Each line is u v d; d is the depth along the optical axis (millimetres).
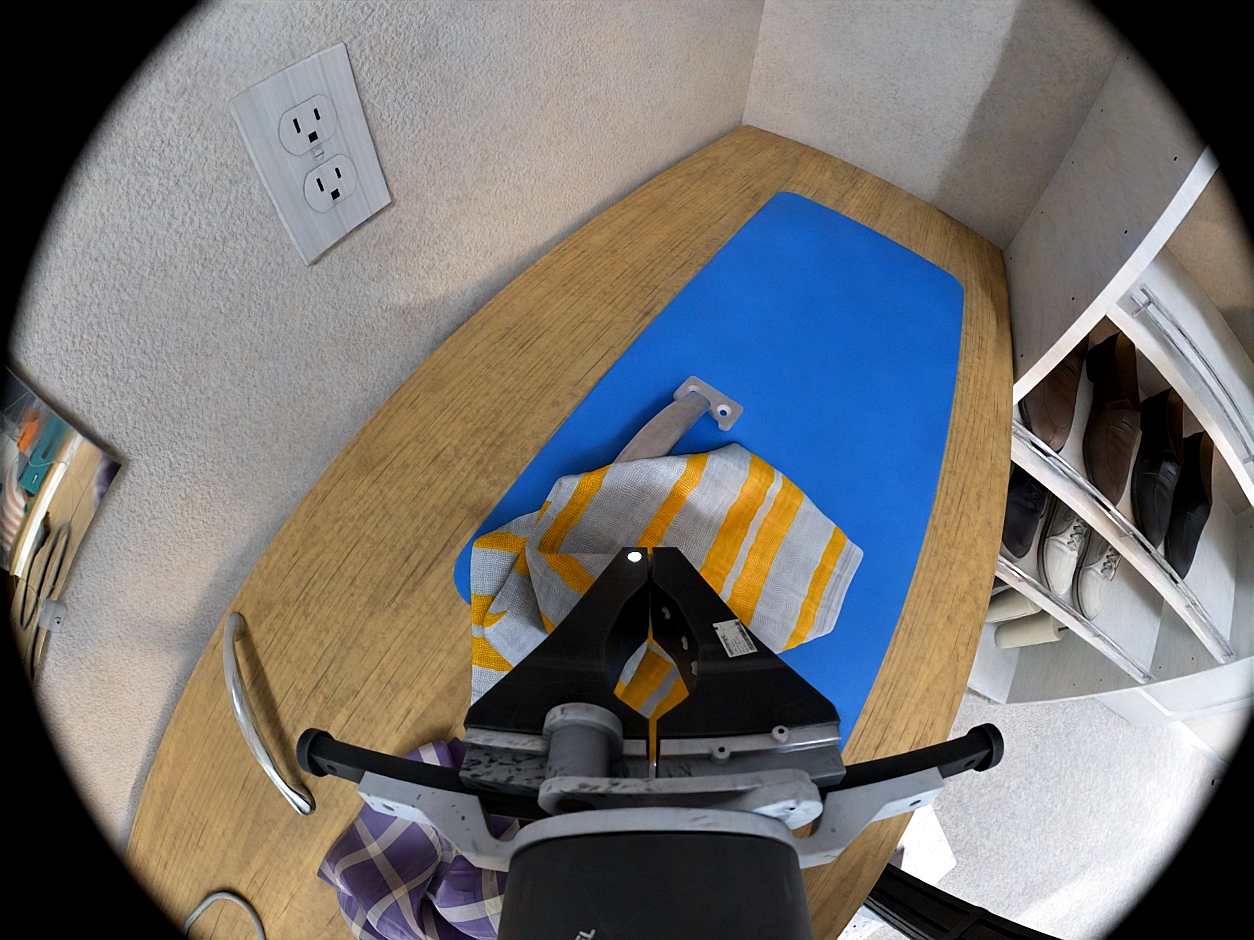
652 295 353
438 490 267
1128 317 222
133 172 66
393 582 239
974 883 732
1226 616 298
